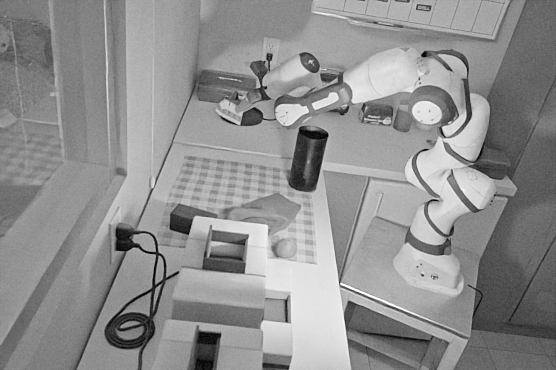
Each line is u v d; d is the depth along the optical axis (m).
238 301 0.954
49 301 0.847
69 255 0.946
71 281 0.895
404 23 2.182
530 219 2.169
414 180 1.471
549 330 2.549
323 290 1.271
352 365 2.233
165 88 1.563
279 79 1.468
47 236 0.905
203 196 1.542
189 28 1.913
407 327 2.333
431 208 1.497
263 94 1.557
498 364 2.380
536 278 2.341
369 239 1.732
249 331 0.897
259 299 0.968
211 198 1.540
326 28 2.204
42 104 3.892
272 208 1.526
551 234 2.210
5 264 0.832
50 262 0.853
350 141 2.059
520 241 2.230
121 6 1.007
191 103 2.126
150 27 1.250
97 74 1.027
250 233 1.140
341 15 2.161
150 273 1.226
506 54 2.243
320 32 2.213
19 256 0.852
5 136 3.408
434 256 1.534
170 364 0.814
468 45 2.244
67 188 1.037
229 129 1.974
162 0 1.353
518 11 2.169
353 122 2.235
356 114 2.321
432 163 1.391
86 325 1.033
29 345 0.769
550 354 2.491
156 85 1.416
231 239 1.092
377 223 1.825
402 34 2.218
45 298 0.851
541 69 1.953
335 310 1.218
